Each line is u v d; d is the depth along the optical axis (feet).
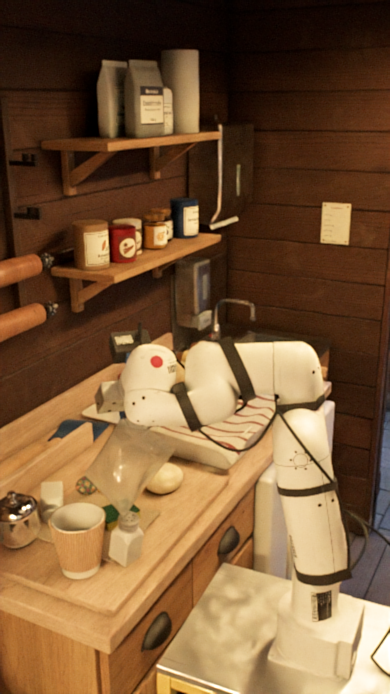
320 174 8.279
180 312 8.014
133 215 7.013
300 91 8.108
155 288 7.631
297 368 3.333
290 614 3.902
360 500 9.375
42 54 5.485
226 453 5.394
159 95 6.044
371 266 8.331
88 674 4.005
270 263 8.931
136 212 7.055
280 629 3.914
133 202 6.977
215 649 3.996
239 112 8.511
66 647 4.024
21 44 5.265
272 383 3.367
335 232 8.405
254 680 3.780
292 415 3.305
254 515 5.891
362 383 8.844
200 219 7.959
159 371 3.421
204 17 7.693
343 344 8.803
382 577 8.723
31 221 5.666
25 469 5.067
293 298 8.930
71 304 6.295
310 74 7.981
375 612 4.274
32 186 5.613
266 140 8.460
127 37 6.463
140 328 3.787
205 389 3.338
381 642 3.858
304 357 3.347
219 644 4.032
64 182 5.920
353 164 8.065
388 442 12.159
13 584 4.253
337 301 8.666
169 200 7.154
